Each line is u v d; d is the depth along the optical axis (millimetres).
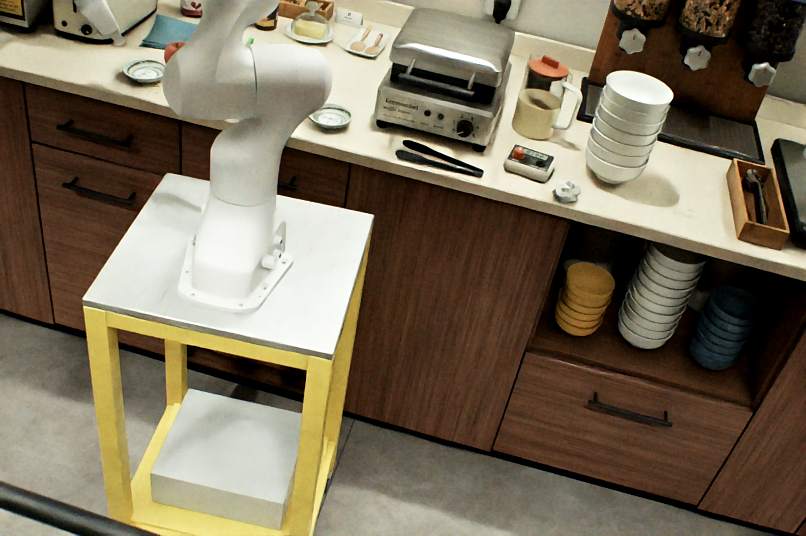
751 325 1879
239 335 1361
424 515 2140
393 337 2052
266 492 1749
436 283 1925
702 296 2143
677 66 2046
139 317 1372
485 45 1785
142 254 1471
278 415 1911
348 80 1982
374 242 1899
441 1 2199
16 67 1827
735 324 1871
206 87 1234
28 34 1953
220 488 1740
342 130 1804
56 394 2266
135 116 1854
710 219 1740
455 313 1962
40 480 2053
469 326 1975
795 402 1878
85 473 2089
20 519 1962
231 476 1766
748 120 2080
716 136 1992
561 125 1871
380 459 2258
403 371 2110
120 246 1479
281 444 1849
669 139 1958
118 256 1458
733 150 1950
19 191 2068
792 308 1838
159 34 2019
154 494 1787
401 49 1743
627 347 2023
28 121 1940
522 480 2267
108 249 2110
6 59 1849
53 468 2086
